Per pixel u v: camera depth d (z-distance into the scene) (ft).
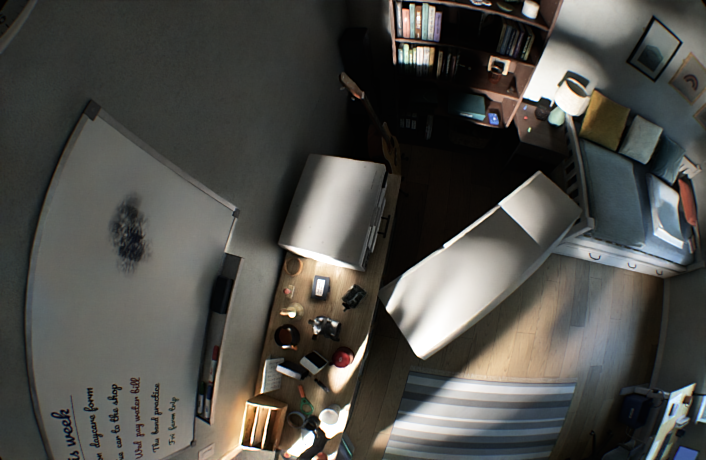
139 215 1.434
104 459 0.768
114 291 1.253
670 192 3.368
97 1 0.488
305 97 3.638
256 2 1.880
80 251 0.965
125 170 1.238
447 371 5.428
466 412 5.018
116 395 1.138
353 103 5.573
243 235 2.907
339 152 5.846
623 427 3.438
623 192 3.892
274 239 3.684
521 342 5.290
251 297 3.280
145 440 1.303
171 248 1.802
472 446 4.679
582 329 4.986
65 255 0.850
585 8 2.064
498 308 5.640
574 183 4.407
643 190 3.810
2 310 0.347
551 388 4.718
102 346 1.103
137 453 1.151
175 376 1.858
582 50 2.988
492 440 4.625
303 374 3.230
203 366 2.272
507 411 4.808
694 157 2.610
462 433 4.855
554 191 3.698
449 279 3.636
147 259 1.557
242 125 2.442
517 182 6.400
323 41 3.641
